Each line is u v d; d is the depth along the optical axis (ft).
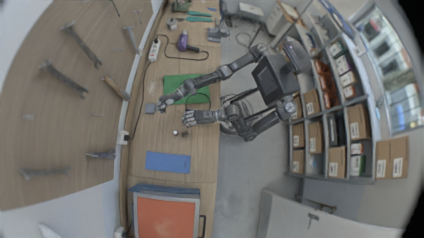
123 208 2.348
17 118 0.395
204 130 3.117
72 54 0.934
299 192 5.888
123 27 1.818
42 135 0.684
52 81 0.752
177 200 2.147
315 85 5.614
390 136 1.416
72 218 0.924
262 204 5.513
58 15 0.537
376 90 2.050
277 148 6.281
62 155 0.945
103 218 1.617
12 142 0.335
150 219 2.020
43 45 0.521
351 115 2.785
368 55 2.073
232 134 5.899
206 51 3.585
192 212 2.130
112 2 1.253
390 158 1.041
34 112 0.582
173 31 3.658
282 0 5.694
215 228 5.201
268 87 2.695
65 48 0.807
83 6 0.792
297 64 1.711
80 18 0.841
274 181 5.915
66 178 0.961
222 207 5.461
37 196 0.499
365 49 1.921
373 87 2.182
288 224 3.457
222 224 5.271
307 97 5.121
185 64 3.429
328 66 4.425
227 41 7.367
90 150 1.471
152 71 3.302
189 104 3.210
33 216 0.377
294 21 5.115
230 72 2.737
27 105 0.496
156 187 2.534
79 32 0.920
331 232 1.665
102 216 1.603
